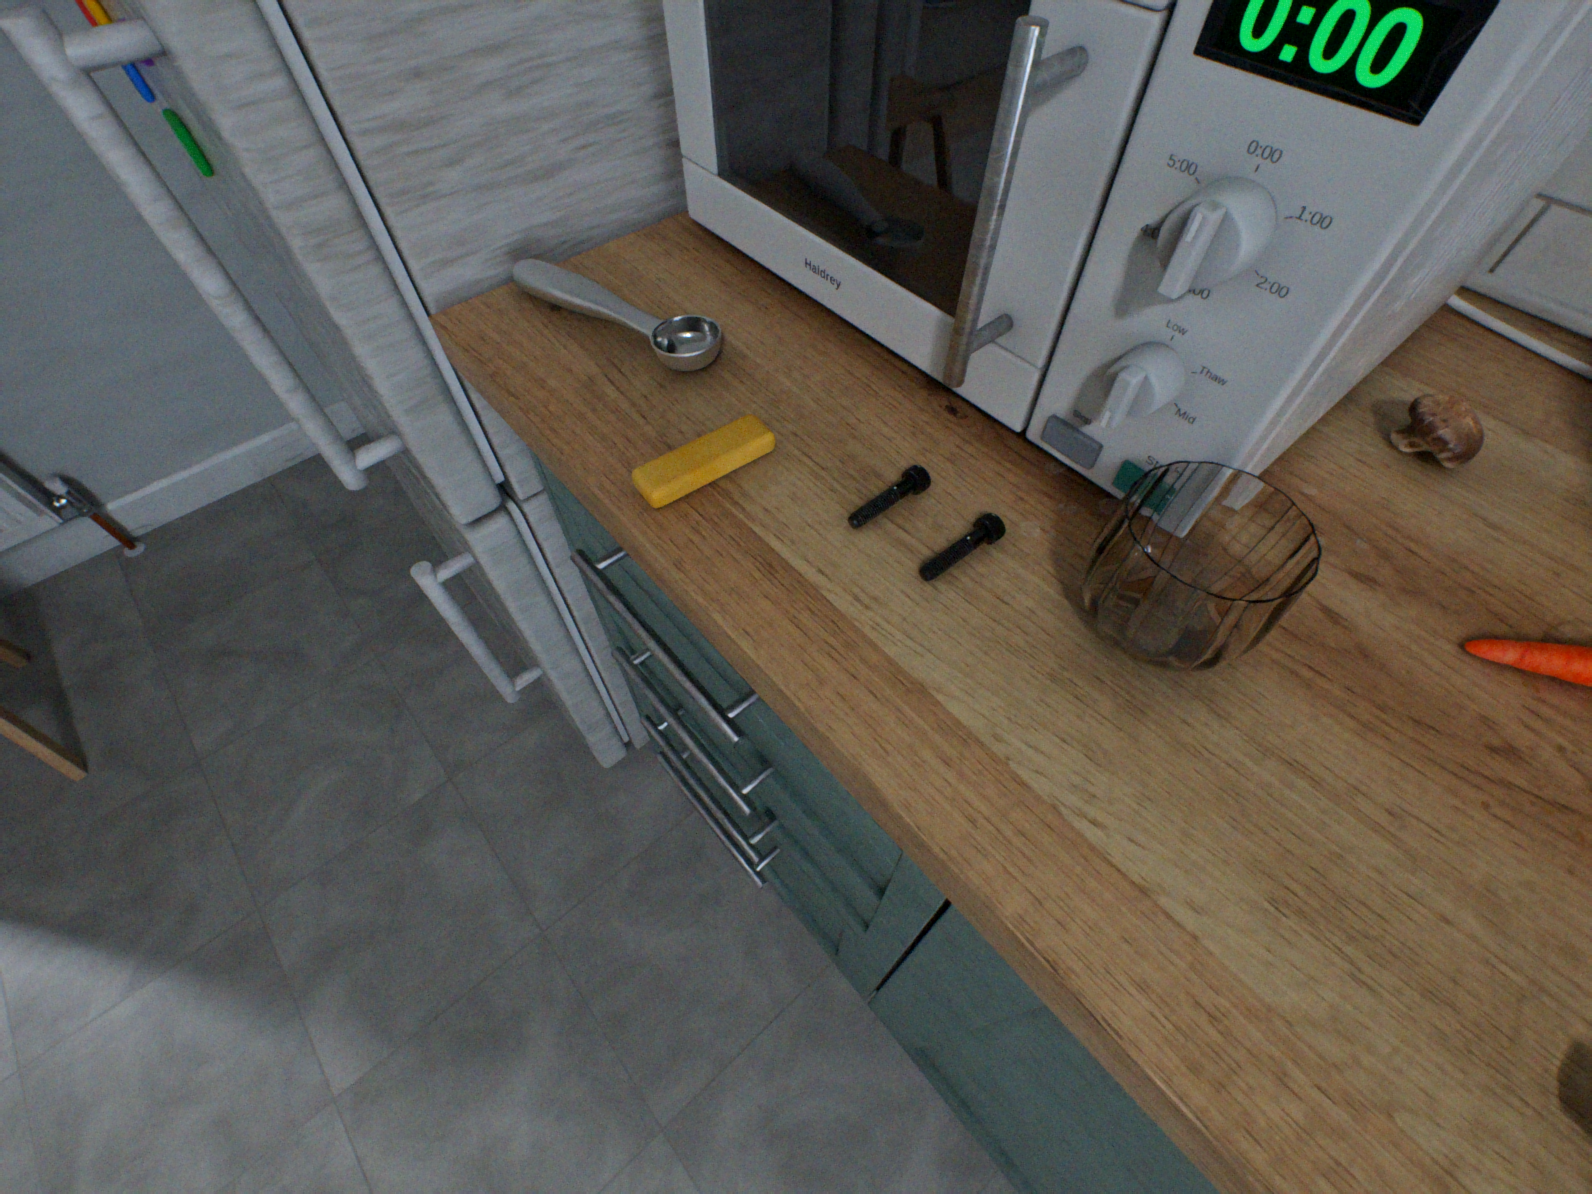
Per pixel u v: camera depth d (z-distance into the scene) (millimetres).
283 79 409
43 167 1159
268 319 1499
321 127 442
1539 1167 241
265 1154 960
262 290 1460
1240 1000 269
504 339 504
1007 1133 716
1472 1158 242
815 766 489
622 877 1164
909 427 451
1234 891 292
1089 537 399
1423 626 365
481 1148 963
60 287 1261
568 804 1233
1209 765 323
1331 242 256
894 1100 993
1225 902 289
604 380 478
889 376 480
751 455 425
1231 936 282
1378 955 278
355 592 1493
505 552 750
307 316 705
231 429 1584
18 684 1369
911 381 477
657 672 821
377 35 423
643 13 511
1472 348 497
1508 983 272
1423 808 311
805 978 1079
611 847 1191
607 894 1149
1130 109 285
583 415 458
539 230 560
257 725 1319
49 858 1183
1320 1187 238
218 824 1214
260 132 416
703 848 1190
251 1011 1056
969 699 342
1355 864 298
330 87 424
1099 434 380
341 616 1458
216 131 418
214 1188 939
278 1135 971
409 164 474
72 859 1182
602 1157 957
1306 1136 246
